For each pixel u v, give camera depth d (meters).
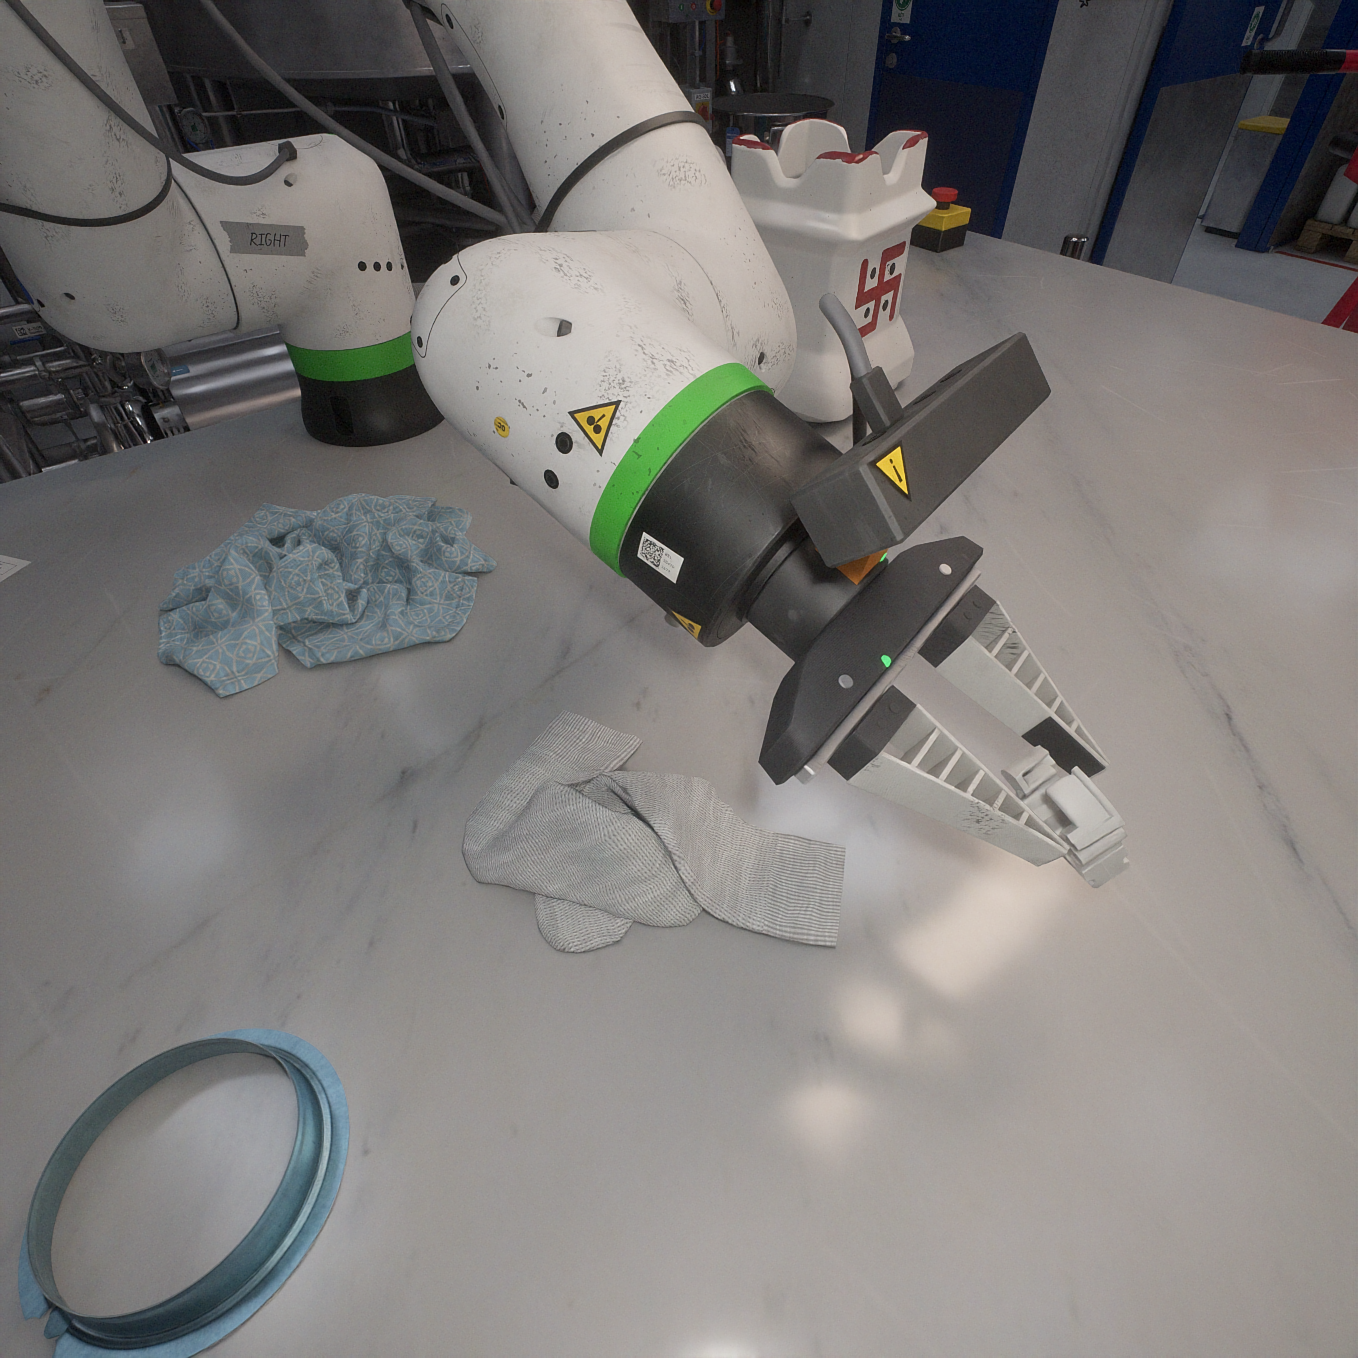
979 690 0.337
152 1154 0.339
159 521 0.701
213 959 0.403
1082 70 2.783
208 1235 0.317
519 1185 0.329
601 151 0.379
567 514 0.322
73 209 0.523
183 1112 0.351
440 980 0.394
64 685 0.550
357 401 0.775
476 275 0.302
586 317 0.297
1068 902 0.423
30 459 1.716
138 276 0.586
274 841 0.454
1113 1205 0.323
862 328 0.781
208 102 3.353
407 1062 0.365
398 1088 0.357
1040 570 0.640
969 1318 0.297
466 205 0.424
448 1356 0.290
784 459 0.290
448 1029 0.376
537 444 0.308
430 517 0.671
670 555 0.299
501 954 0.404
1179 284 3.794
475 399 0.315
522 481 0.331
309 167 0.660
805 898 0.416
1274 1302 0.300
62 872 0.440
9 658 0.570
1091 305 1.082
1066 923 0.414
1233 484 0.736
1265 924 0.413
